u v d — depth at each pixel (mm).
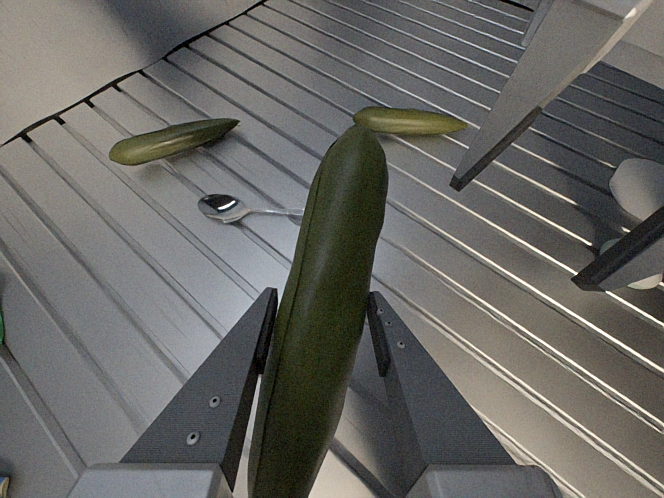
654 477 214
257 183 337
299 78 430
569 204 334
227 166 351
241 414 62
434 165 353
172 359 259
